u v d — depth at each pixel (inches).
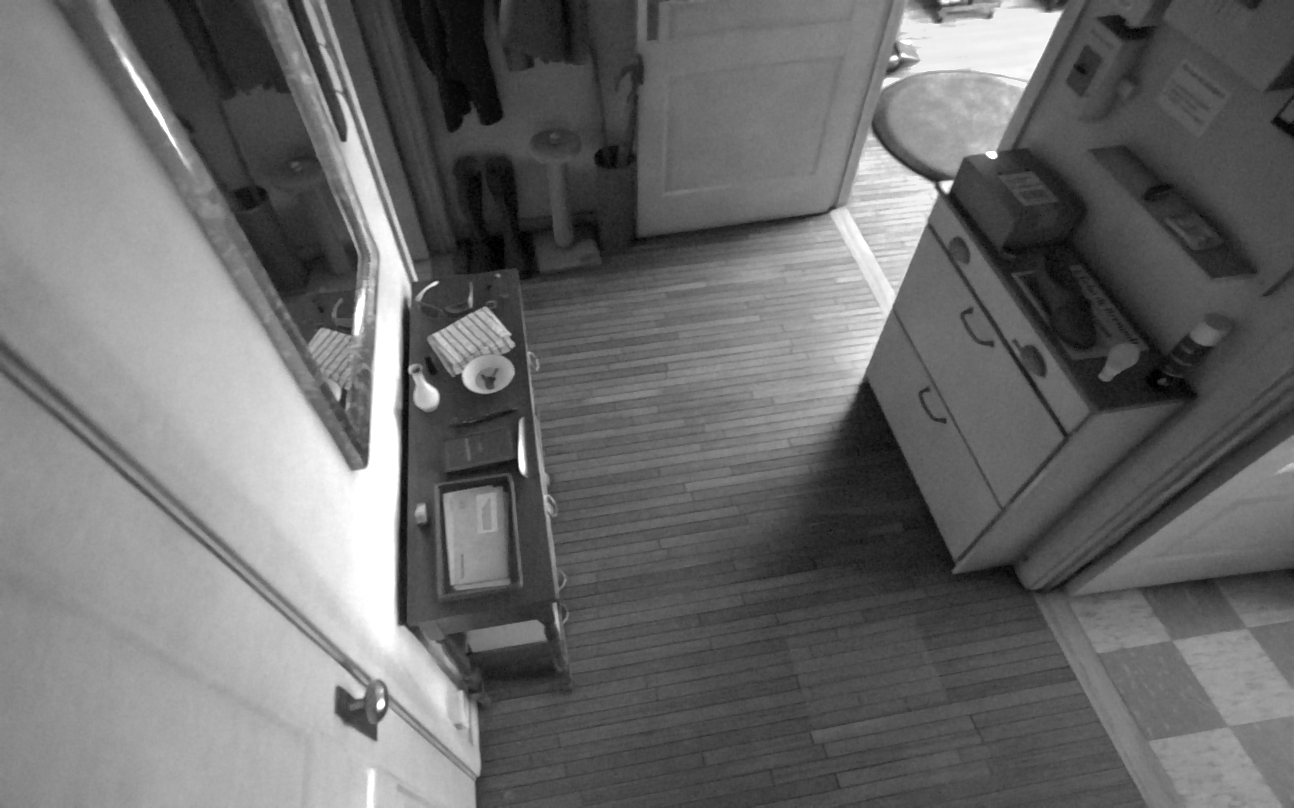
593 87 110.04
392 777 48.24
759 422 104.81
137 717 23.10
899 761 77.86
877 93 116.17
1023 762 77.77
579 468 100.26
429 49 95.20
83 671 21.00
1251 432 61.30
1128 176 62.03
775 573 90.89
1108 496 73.10
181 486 26.31
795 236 129.28
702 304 119.11
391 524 57.66
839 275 123.21
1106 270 69.83
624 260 125.59
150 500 25.17
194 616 26.92
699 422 104.85
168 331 27.88
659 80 104.88
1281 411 58.84
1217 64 55.65
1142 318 66.47
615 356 112.42
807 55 106.51
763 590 89.66
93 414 22.07
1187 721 80.30
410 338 72.45
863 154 144.30
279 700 33.00
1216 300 59.04
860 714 80.76
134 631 23.46
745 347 113.44
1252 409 57.63
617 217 120.85
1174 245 57.06
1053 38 71.53
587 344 113.93
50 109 22.92
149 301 26.85
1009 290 70.11
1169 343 64.00
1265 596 88.94
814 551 92.66
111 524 22.89
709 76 106.34
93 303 23.53
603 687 82.66
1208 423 60.74
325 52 57.80
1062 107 72.40
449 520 59.74
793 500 97.12
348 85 61.62
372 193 67.88
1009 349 72.26
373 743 45.33
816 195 129.14
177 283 29.09
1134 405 61.31
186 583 26.70
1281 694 82.11
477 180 113.72
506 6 90.52
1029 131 77.54
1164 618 87.23
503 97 108.81
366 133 66.02
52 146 22.73
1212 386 60.51
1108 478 73.57
